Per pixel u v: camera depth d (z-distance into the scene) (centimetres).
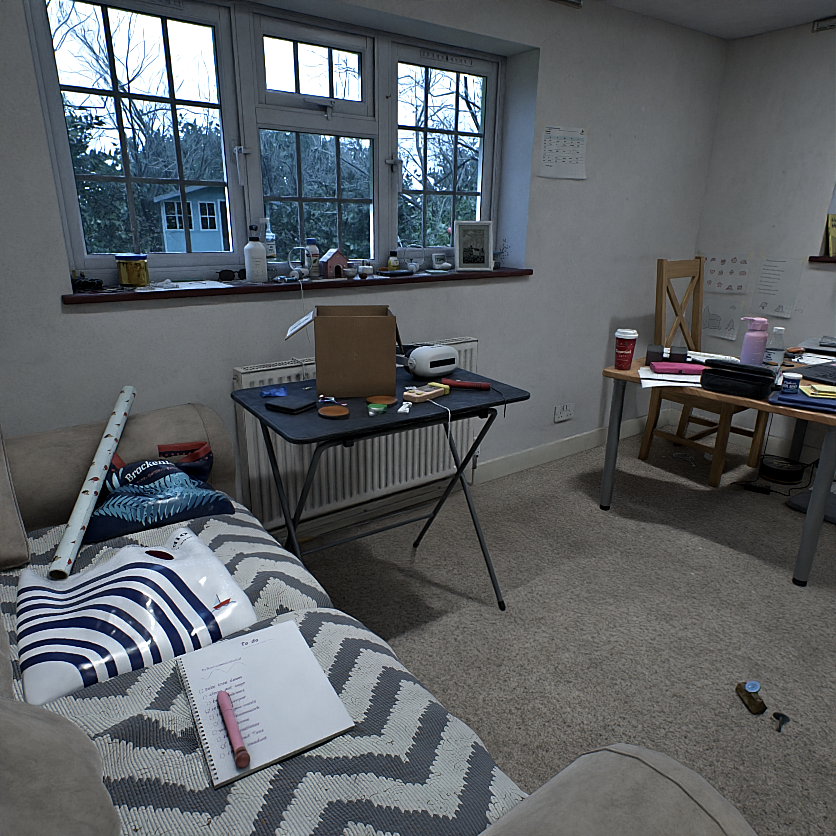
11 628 122.4
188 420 184.3
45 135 166.0
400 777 90.7
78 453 166.5
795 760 152.1
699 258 323.6
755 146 324.2
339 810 85.8
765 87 316.1
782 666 183.0
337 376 176.8
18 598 125.3
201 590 128.8
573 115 275.4
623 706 166.8
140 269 194.4
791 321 324.5
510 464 310.3
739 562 236.5
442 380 187.1
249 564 141.8
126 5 186.4
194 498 163.1
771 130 317.1
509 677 176.1
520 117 269.1
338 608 205.0
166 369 199.9
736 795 142.7
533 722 161.0
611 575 226.2
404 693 107.4
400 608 205.4
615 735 157.6
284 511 178.7
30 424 181.5
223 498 168.8
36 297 174.1
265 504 221.4
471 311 270.3
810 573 230.4
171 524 157.3
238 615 124.3
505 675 176.8
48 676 106.7
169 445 177.3
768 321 333.5
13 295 170.9
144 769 91.1
